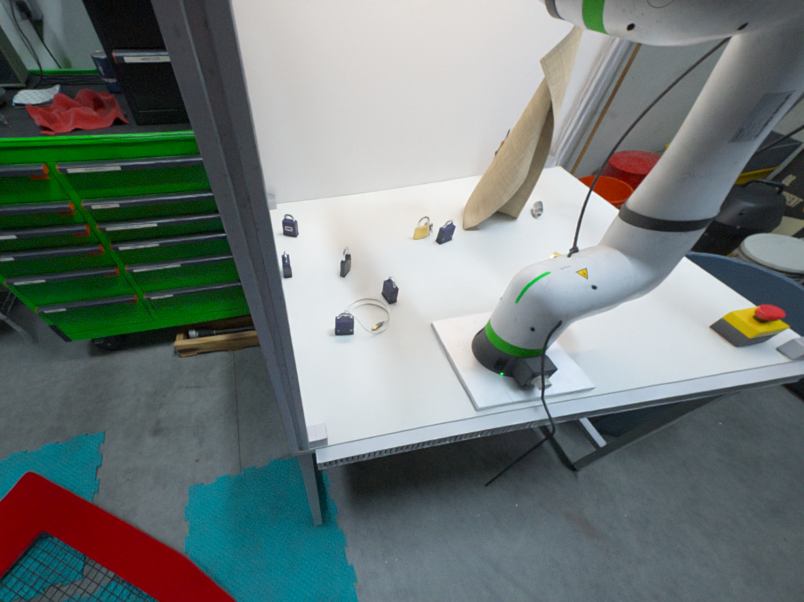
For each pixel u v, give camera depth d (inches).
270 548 53.66
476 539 54.55
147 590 48.42
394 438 28.68
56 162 46.51
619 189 78.24
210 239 57.31
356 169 49.64
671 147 23.11
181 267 61.59
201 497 58.32
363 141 47.01
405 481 59.65
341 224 47.72
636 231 25.12
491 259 42.46
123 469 61.94
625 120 90.39
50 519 53.99
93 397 70.87
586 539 54.81
